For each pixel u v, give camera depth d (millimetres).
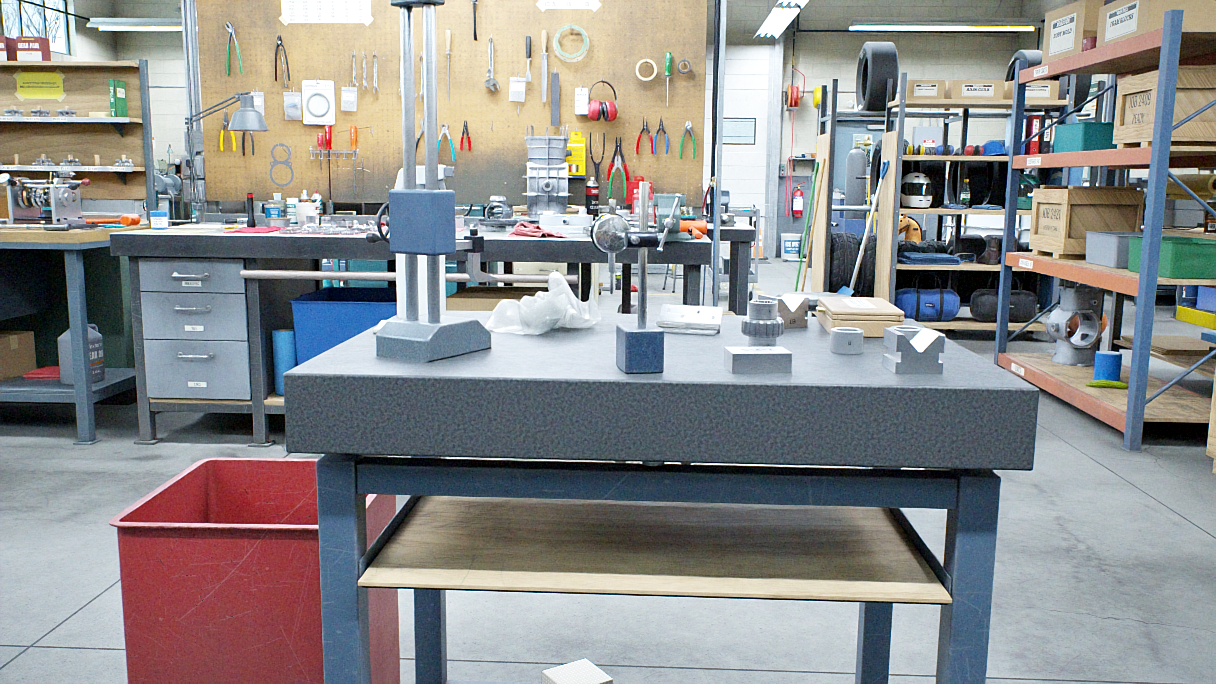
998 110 14835
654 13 4751
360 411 1237
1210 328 8161
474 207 7406
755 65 14831
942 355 1412
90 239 4210
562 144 4635
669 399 1217
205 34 4865
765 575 1324
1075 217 5378
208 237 4098
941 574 1316
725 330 1625
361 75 4861
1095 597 2824
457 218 4781
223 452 4200
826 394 1207
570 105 4837
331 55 4853
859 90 8020
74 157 4760
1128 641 2554
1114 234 5209
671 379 1221
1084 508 3600
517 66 4820
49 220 4326
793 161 15073
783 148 15067
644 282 1251
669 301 9591
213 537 1816
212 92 4908
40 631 2542
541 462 1309
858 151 11435
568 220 4485
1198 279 4355
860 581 1308
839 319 1563
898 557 1393
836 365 1326
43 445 4276
